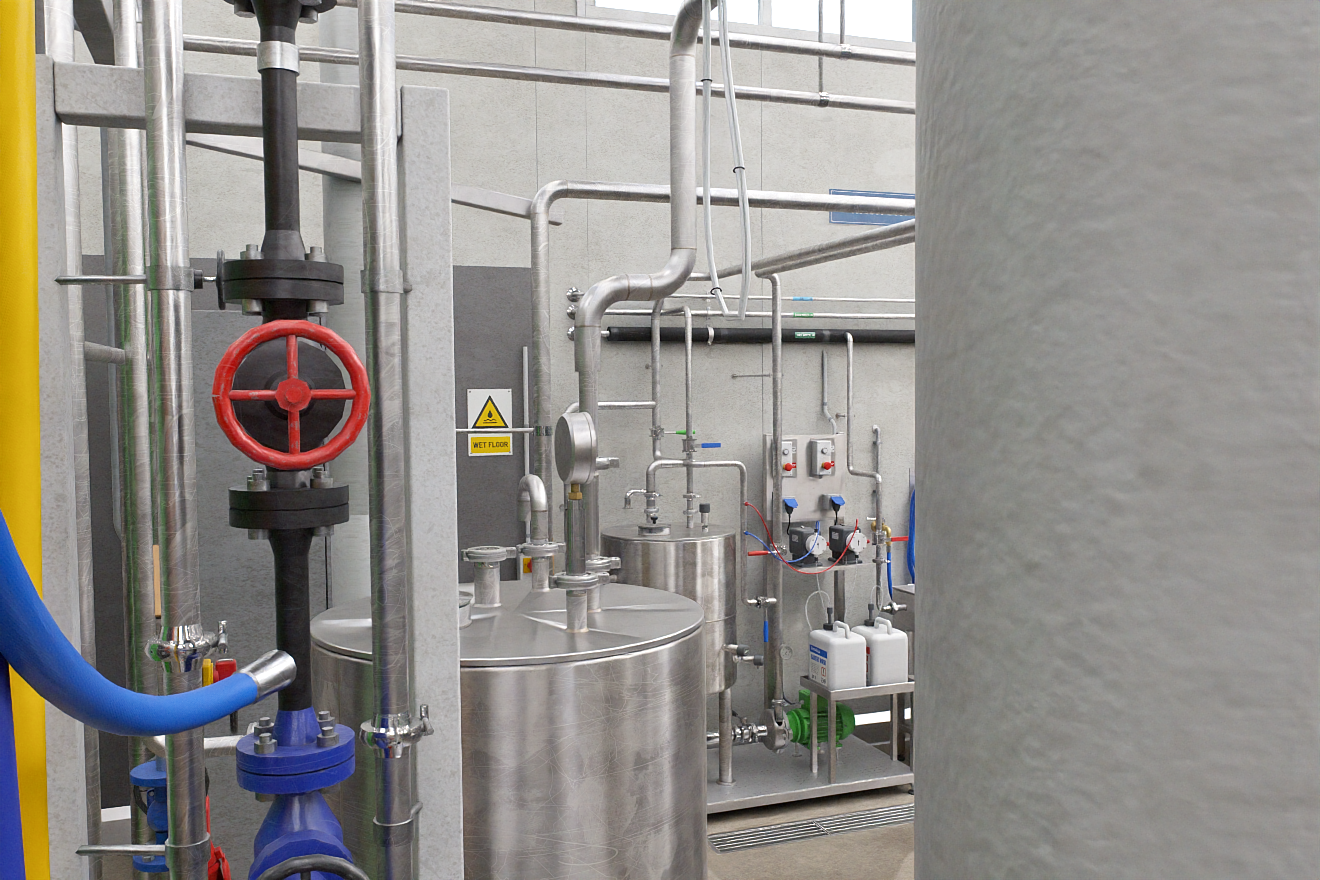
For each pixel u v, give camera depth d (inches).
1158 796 10.09
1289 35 9.39
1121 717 10.23
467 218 197.50
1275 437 9.57
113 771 181.58
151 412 75.14
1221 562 9.76
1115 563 10.20
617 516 209.57
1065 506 10.48
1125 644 10.17
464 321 198.10
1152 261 9.90
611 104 205.71
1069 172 10.32
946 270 11.81
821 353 222.94
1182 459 9.85
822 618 225.61
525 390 200.89
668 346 211.63
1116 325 10.10
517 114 199.77
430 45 194.00
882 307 227.30
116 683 181.17
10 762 22.79
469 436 199.17
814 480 218.18
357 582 99.09
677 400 212.73
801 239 220.32
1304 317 9.47
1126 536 10.13
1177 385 9.85
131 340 62.99
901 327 229.04
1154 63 9.82
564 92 202.56
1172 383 9.87
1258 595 9.68
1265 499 9.62
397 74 192.29
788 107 218.11
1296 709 9.64
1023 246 10.74
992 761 11.29
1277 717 9.68
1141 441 10.01
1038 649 10.77
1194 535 9.84
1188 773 9.95
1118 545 10.18
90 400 178.08
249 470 140.51
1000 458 11.06
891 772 200.68
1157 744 10.07
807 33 218.32
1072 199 10.31
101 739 180.76
